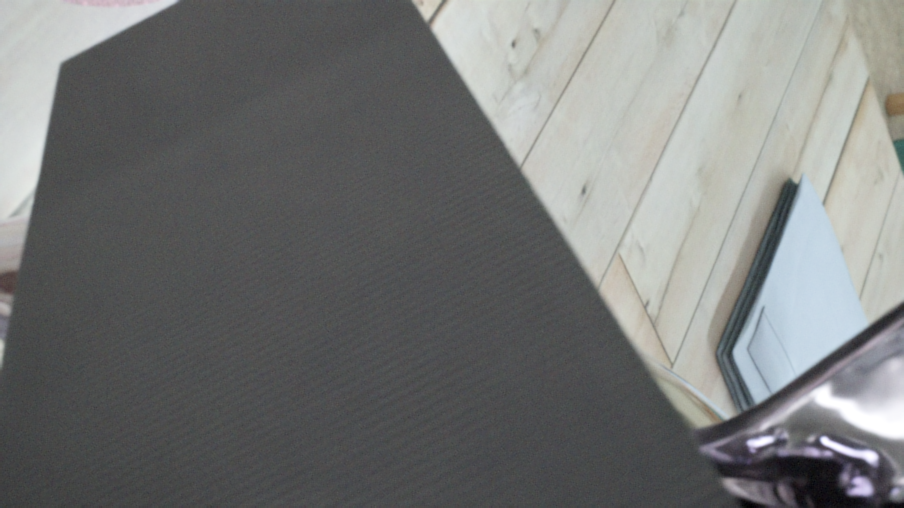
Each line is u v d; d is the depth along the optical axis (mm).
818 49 828
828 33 842
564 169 596
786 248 741
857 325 810
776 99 776
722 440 58
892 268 906
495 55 560
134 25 62
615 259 625
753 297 719
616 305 624
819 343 765
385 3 52
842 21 862
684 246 679
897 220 919
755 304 708
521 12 577
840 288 790
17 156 376
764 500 72
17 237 79
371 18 51
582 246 604
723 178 717
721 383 701
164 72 56
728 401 706
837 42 853
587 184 610
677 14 687
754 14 759
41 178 52
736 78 736
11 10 378
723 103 722
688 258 681
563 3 603
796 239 751
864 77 886
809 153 808
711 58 714
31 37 382
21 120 378
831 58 844
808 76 814
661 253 660
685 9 694
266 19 56
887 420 60
